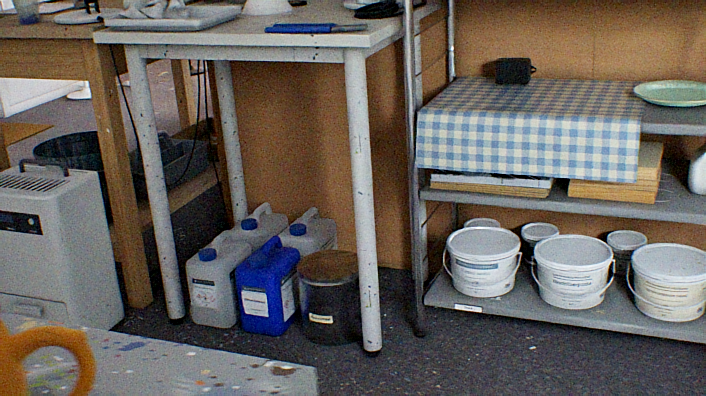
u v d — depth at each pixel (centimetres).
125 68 239.7
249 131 273.3
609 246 215.8
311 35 189.1
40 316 232.7
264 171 276.8
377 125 254.6
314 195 272.6
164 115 475.0
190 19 202.3
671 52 214.6
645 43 216.2
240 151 269.2
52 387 56.0
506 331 230.5
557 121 191.7
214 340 236.0
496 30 229.9
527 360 216.3
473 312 241.5
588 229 240.7
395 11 205.6
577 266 206.4
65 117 485.2
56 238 220.1
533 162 195.7
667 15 211.8
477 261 216.5
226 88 259.0
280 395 53.5
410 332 233.2
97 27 221.6
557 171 194.2
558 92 213.8
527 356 218.1
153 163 227.0
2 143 259.6
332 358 223.2
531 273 232.8
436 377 211.7
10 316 66.0
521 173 197.7
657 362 211.7
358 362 220.5
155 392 54.7
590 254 213.2
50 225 218.5
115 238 253.7
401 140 253.3
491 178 206.2
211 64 269.3
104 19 212.1
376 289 215.2
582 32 221.3
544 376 209.1
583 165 191.3
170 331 242.4
